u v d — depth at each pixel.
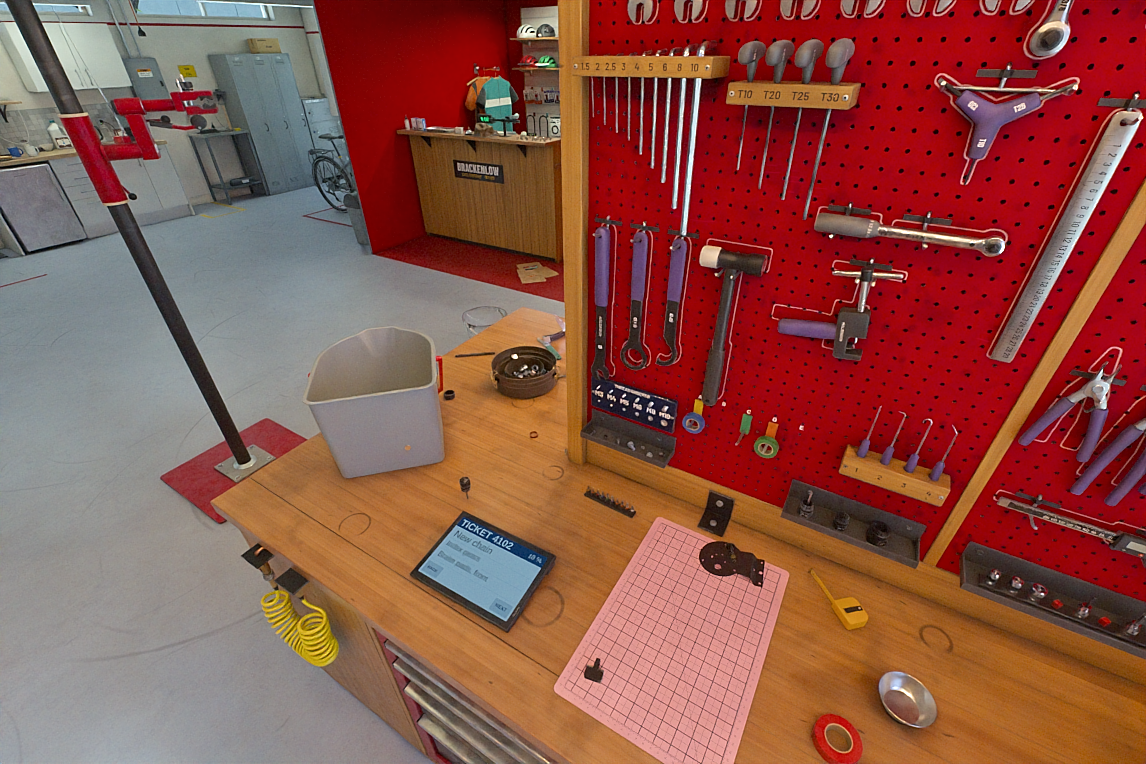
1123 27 0.529
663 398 1.086
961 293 0.723
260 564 1.138
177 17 6.422
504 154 4.708
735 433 1.049
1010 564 0.873
